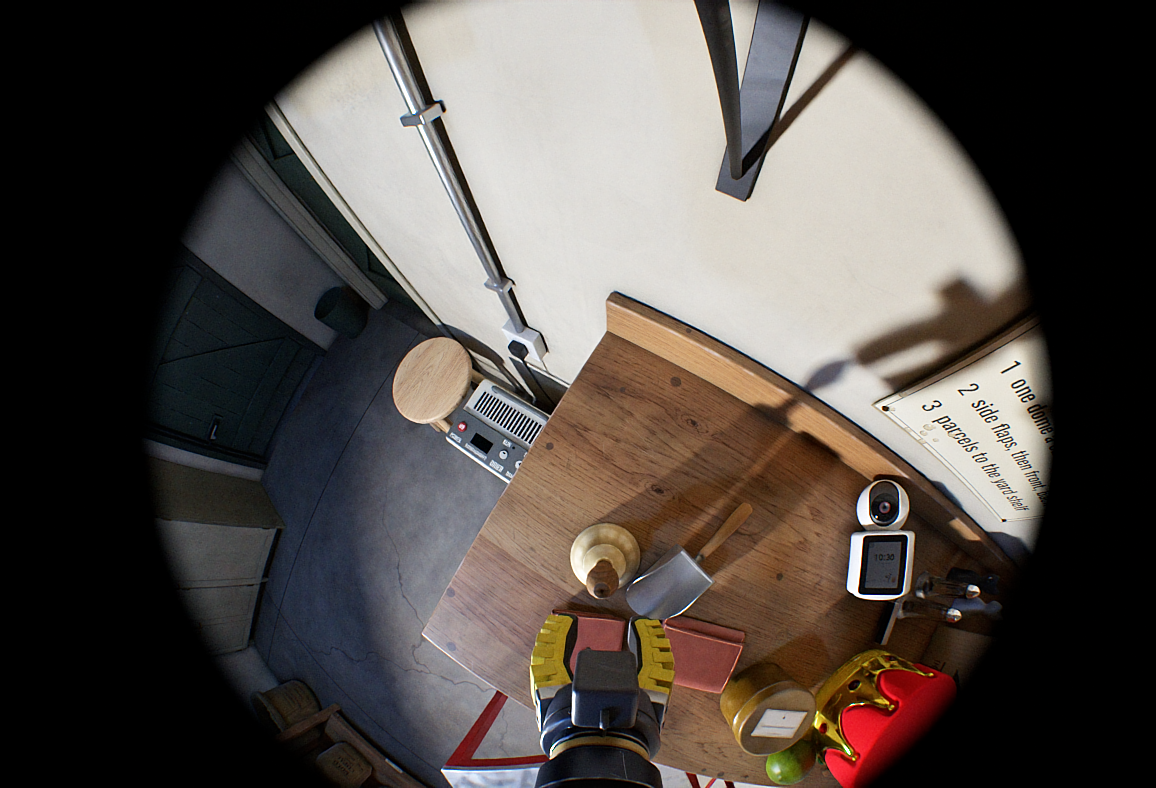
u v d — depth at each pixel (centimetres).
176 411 65.4
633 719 7.7
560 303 46.7
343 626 104.6
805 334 25.2
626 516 35.8
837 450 34.2
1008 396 11.3
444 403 85.7
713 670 28.1
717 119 13.0
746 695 24.4
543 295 47.1
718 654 28.8
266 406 124.3
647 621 17.5
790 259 19.6
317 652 98.8
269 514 114.3
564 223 29.7
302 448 132.4
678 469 37.0
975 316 10.9
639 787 5.4
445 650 31.4
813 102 8.7
